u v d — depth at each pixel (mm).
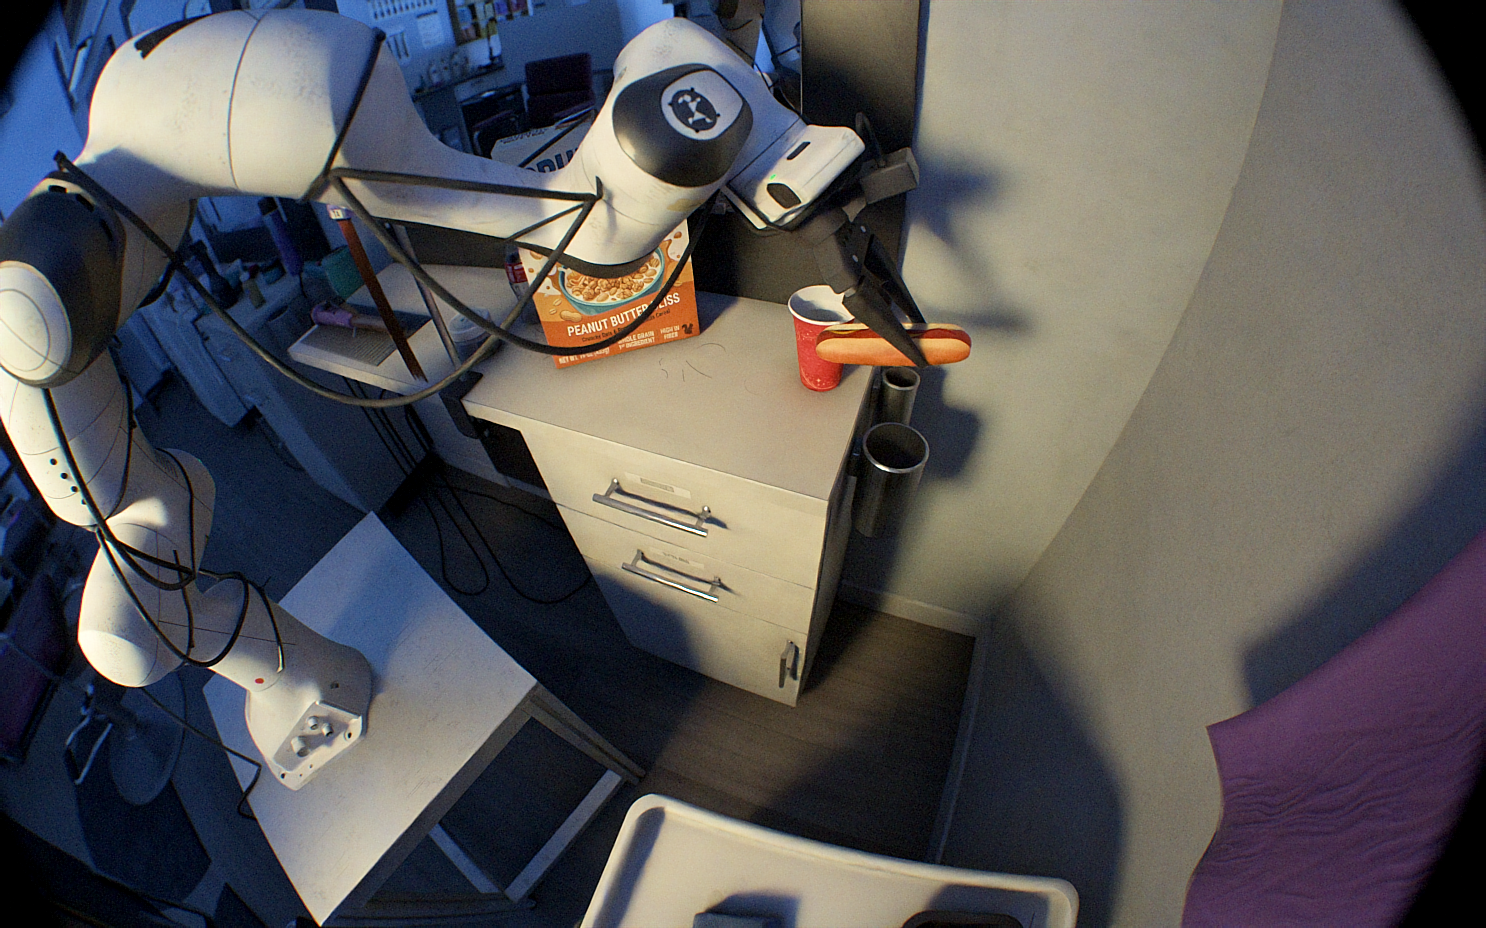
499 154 476
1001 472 865
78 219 110
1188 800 290
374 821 456
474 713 556
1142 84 374
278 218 999
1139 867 307
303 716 466
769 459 571
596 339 684
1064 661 689
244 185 184
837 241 394
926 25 438
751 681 1079
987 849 668
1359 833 81
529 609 1405
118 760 899
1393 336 168
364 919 425
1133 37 342
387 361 764
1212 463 420
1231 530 362
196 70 124
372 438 1470
